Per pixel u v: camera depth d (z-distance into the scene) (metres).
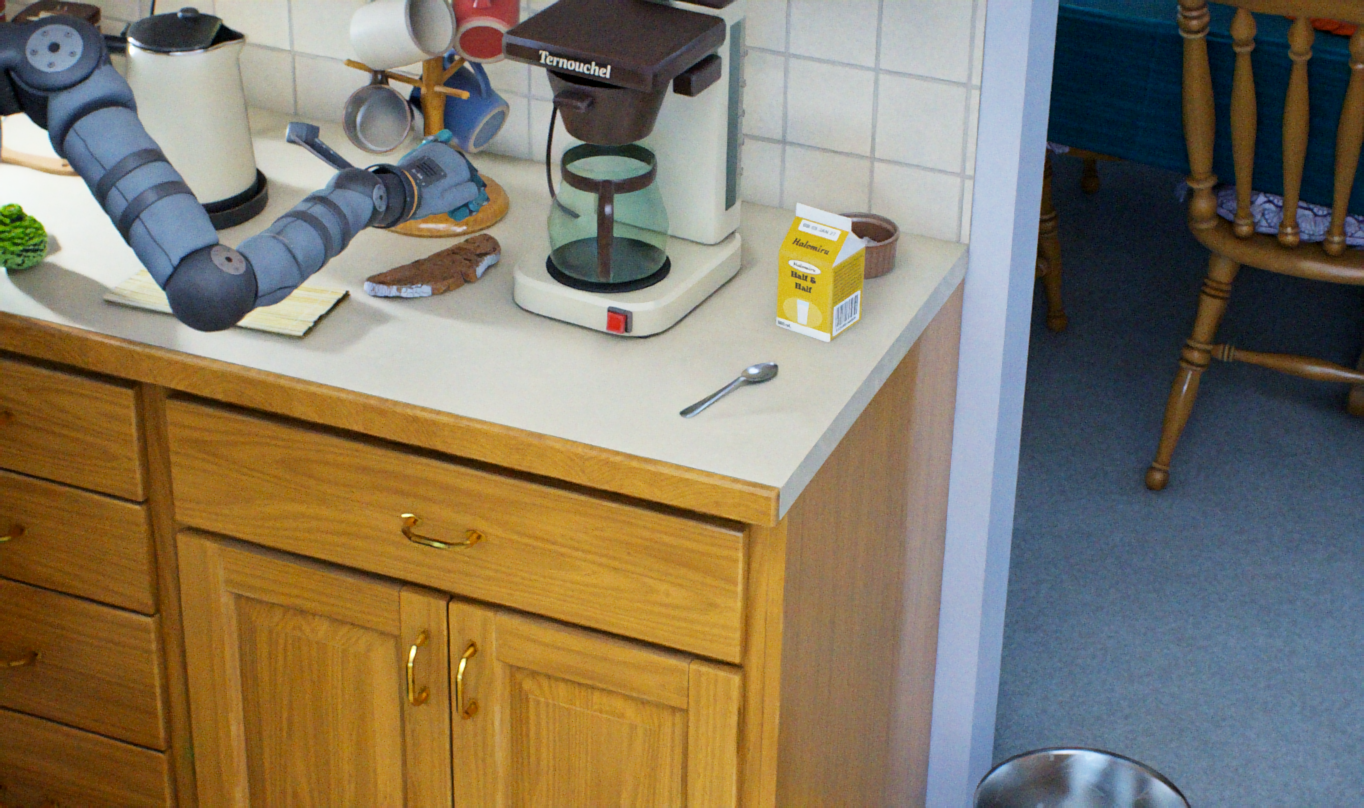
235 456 2.974
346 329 2.984
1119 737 3.917
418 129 3.435
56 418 3.051
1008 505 3.462
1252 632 4.163
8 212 3.057
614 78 2.842
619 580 2.845
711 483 2.720
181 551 3.067
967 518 3.385
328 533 2.971
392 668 3.034
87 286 3.060
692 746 2.906
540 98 3.345
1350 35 4.258
